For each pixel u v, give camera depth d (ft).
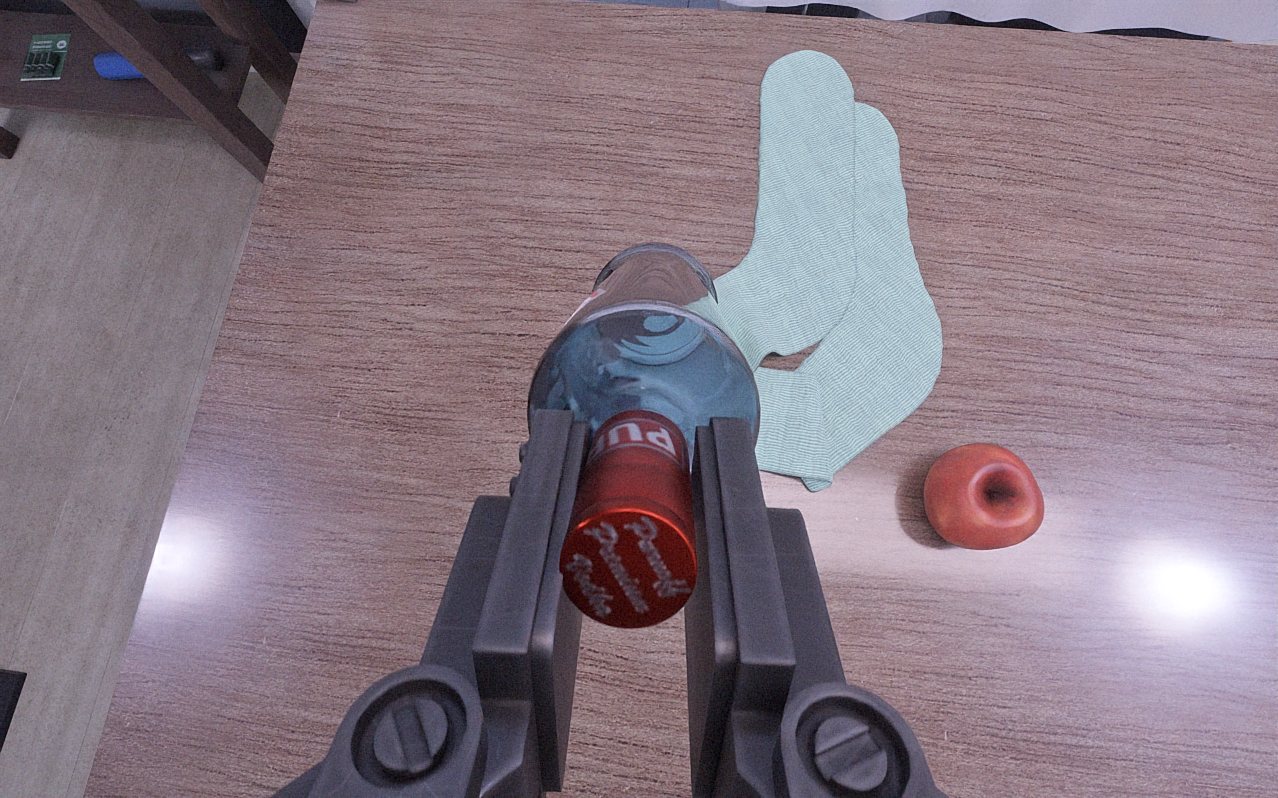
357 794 0.165
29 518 4.334
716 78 1.873
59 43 4.521
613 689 1.466
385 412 1.653
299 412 1.662
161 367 4.576
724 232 1.747
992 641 1.462
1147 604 1.470
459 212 1.793
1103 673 1.437
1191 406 1.580
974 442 1.578
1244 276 1.660
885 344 1.640
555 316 1.703
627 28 1.930
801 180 1.762
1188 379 1.598
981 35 1.877
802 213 1.737
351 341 1.706
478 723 0.182
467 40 1.940
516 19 1.953
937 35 1.882
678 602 0.223
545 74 1.899
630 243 1.749
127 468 4.397
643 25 1.930
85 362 4.608
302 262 1.771
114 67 4.285
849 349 1.640
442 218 1.790
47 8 4.848
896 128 1.809
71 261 4.820
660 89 1.871
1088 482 1.543
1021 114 1.805
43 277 4.795
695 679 0.257
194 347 4.606
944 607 1.484
